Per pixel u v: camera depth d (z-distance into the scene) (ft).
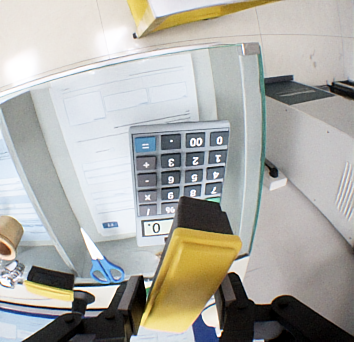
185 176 0.803
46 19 3.090
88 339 0.231
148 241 0.894
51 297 0.939
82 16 3.111
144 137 0.747
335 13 2.914
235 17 3.131
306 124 1.979
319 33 3.128
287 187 2.448
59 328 0.225
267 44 3.281
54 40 3.224
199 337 0.971
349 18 2.904
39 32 3.159
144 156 0.774
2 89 3.453
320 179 1.805
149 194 0.824
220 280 0.269
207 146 0.780
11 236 0.847
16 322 1.147
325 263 1.265
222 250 0.269
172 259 0.293
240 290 0.279
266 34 3.216
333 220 1.545
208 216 0.347
